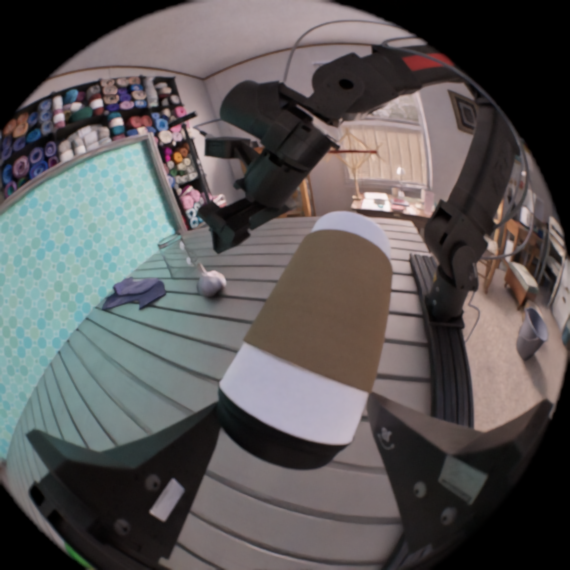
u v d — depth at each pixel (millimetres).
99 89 294
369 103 89
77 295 524
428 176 1202
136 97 515
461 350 171
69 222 441
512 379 412
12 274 262
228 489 154
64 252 451
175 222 900
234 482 168
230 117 140
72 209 437
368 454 150
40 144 235
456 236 132
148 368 314
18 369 279
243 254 554
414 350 219
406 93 72
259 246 564
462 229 123
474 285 142
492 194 77
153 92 591
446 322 201
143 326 413
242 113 131
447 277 185
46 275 397
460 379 145
